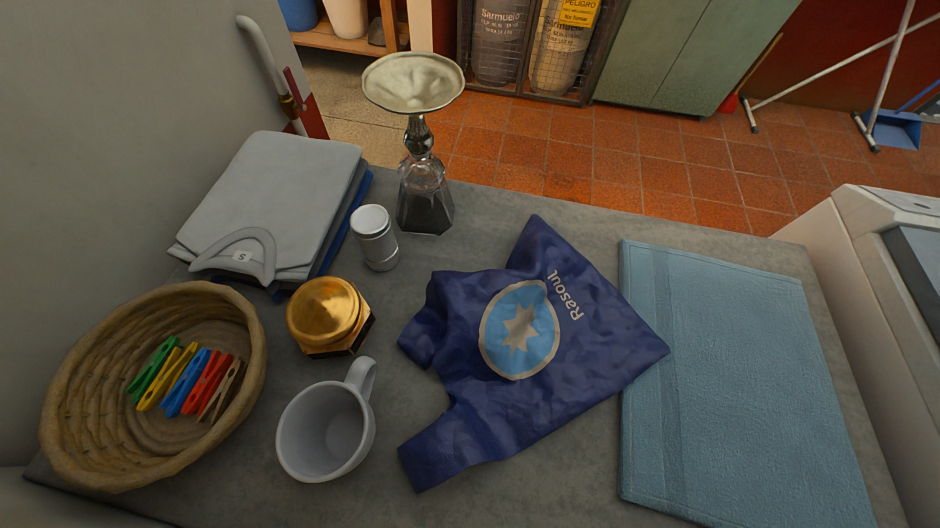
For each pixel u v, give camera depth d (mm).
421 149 422
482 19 1848
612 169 1827
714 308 481
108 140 432
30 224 375
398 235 544
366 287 495
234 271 468
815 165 1882
